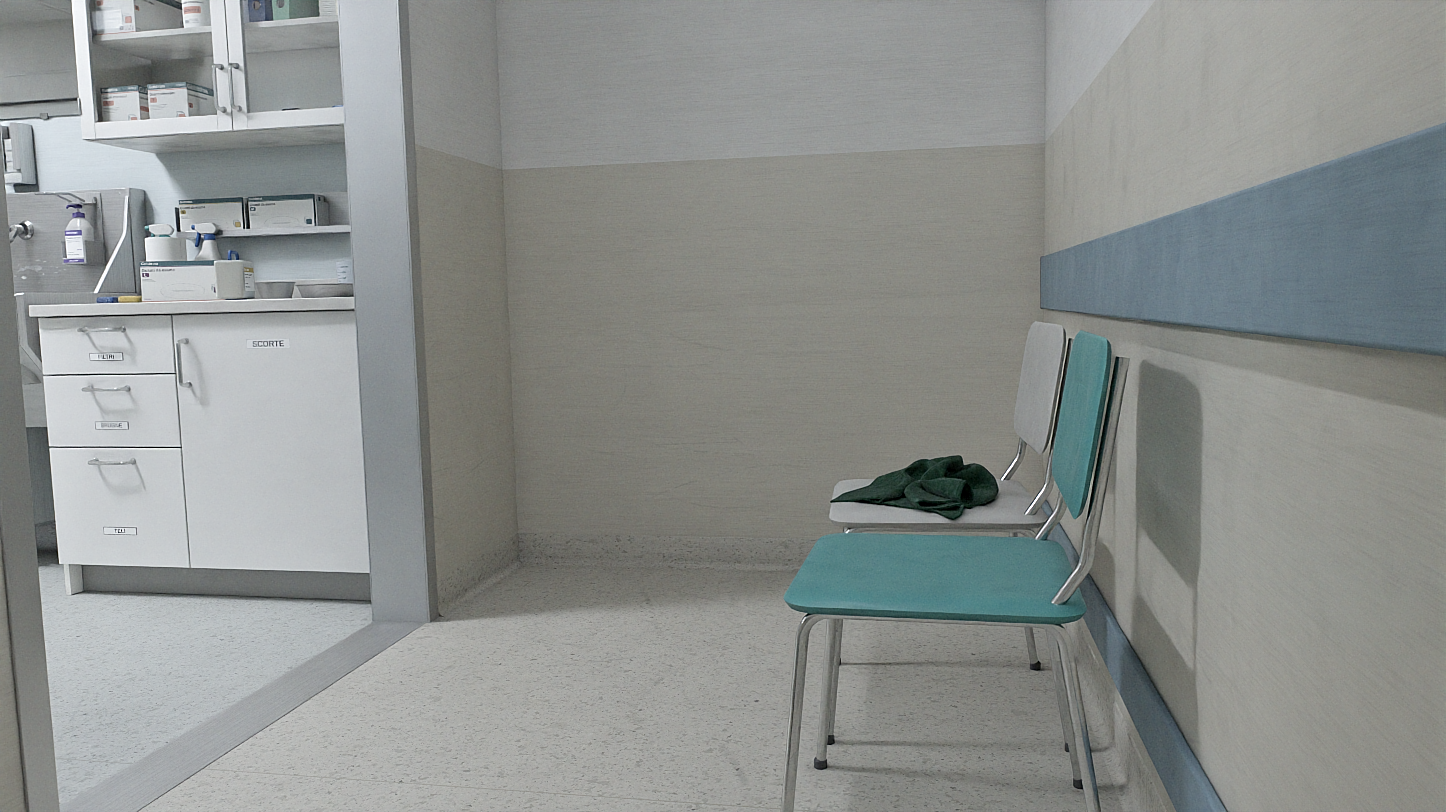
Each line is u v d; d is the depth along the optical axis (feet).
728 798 6.086
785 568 11.165
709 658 8.474
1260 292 3.418
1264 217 3.373
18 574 5.253
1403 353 2.554
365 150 9.264
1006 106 10.327
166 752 6.886
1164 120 5.111
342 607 10.161
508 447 11.479
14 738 5.251
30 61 12.272
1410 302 2.354
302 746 6.946
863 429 10.900
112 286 11.716
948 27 10.355
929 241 10.590
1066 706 6.044
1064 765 6.406
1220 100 4.135
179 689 8.048
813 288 10.854
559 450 11.546
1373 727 2.735
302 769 6.598
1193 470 4.588
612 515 11.505
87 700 7.860
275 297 11.385
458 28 10.296
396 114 9.177
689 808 5.977
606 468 11.465
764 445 11.112
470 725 7.232
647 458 11.367
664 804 6.032
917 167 10.542
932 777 6.290
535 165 11.280
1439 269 2.220
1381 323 2.506
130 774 6.569
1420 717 2.473
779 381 11.015
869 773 6.363
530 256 11.390
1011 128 10.338
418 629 9.413
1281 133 3.425
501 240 11.316
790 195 10.805
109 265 11.694
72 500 10.628
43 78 12.262
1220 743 4.178
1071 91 8.380
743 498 11.211
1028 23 10.214
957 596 4.826
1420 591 2.471
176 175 12.091
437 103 9.847
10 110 12.386
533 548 11.706
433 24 9.773
